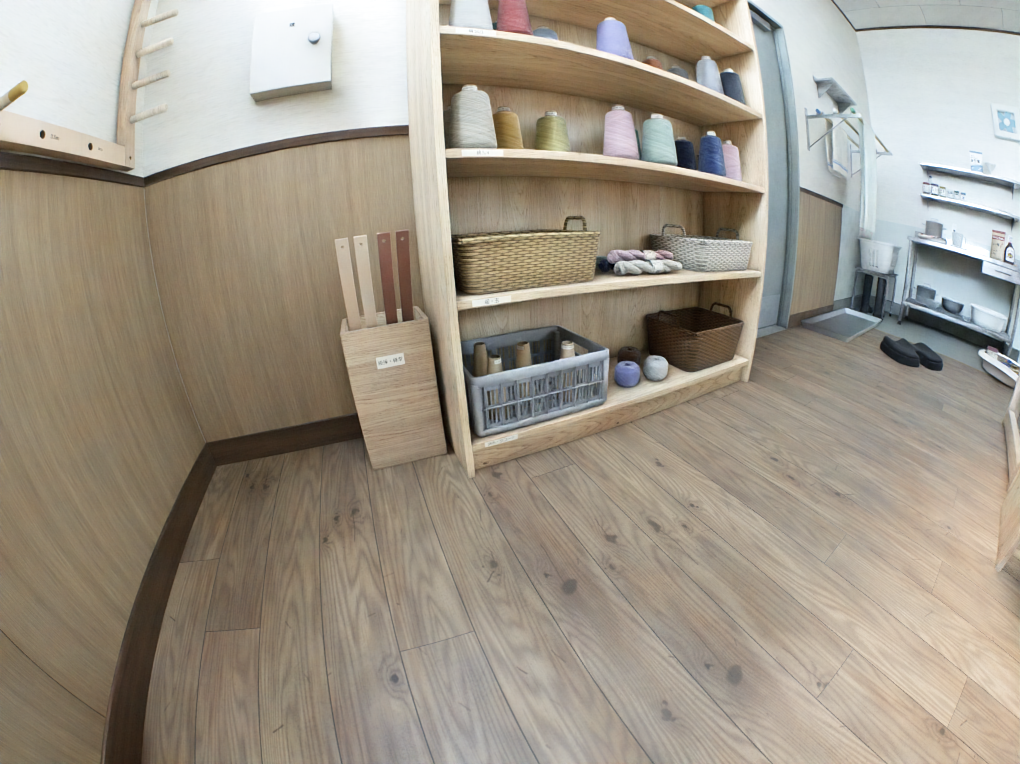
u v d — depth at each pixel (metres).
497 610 0.568
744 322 1.283
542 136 0.905
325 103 0.768
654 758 0.283
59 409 0.322
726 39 0.810
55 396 0.315
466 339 1.142
